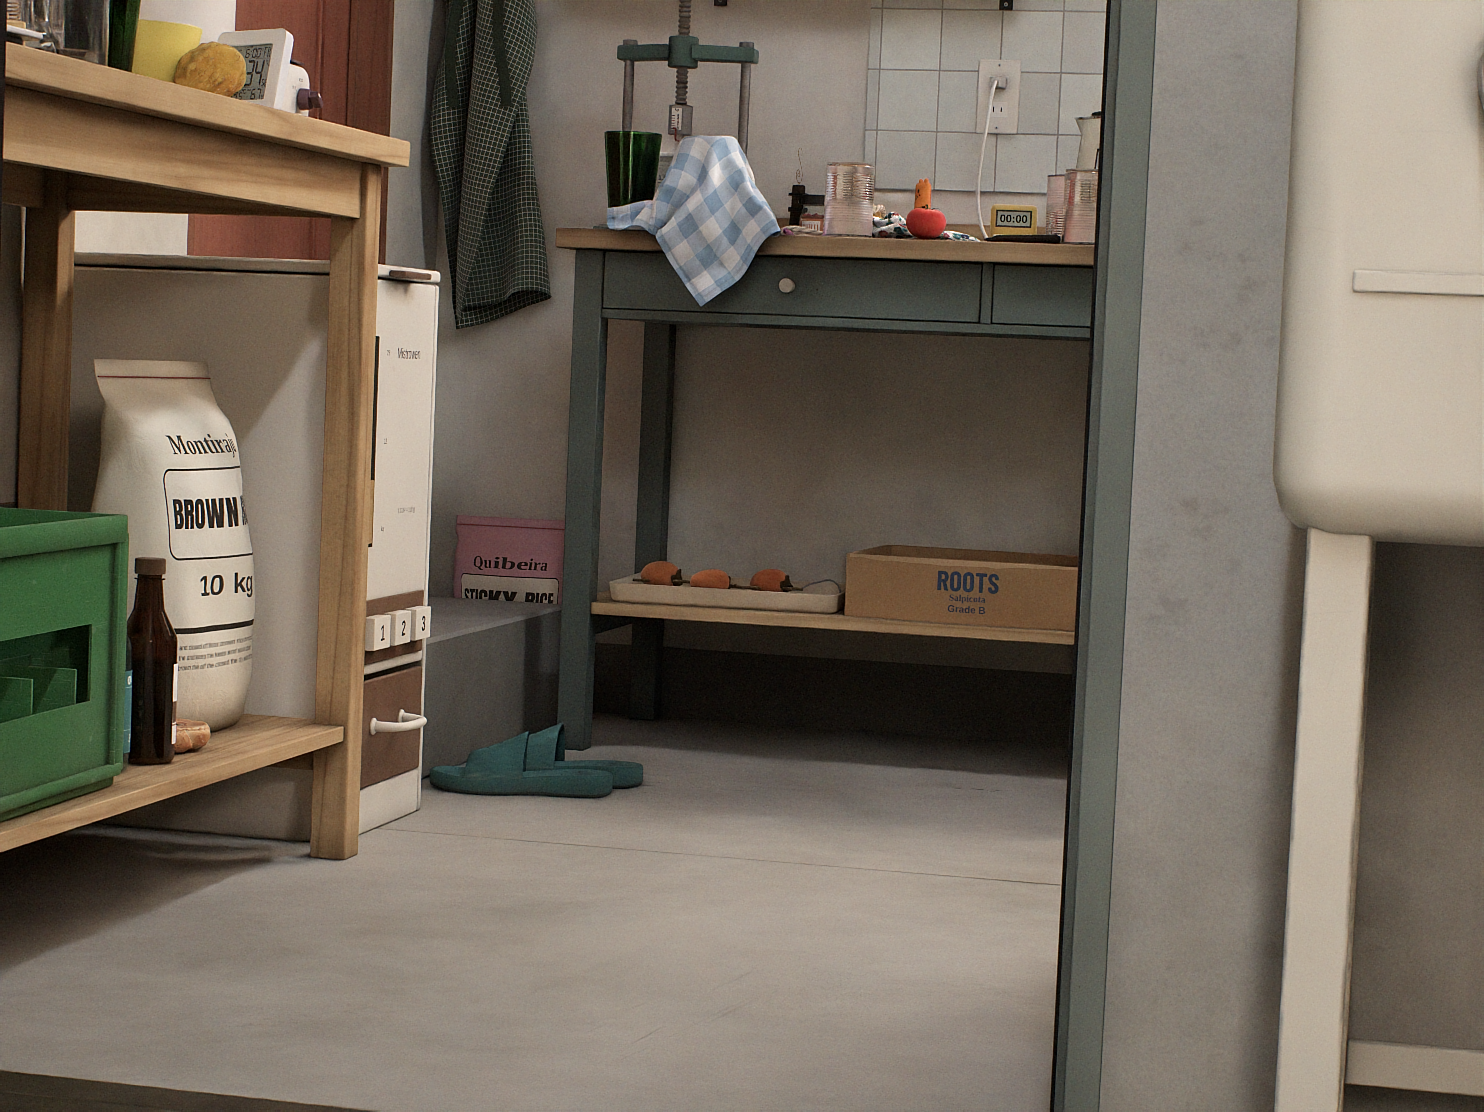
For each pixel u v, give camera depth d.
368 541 3.518
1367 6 1.583
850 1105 2.357
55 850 3.362
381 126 4.641
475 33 4.765
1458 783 1.947
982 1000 2.775
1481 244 1.576
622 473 4.867
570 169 4.858
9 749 2.604
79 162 2.624
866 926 3.119
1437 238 1.581
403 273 3.526
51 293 3.423
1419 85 1.579
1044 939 3.089
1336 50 1.591
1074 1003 2.015
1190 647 1.982
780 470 4.805
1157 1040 2.003
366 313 3.344
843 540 4.787
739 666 4.835
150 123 2.766
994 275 4.229
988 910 3.243
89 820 2.719
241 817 3.507
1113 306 1.982
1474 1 1.570
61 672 2.748
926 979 2.860
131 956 2.804
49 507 3.439
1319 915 1.638
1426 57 1.577
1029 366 4.701
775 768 4.312
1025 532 4.718
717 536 4.836
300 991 2.685
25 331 3.433
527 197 4.798
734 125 4.790
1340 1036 1.640
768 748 4.534
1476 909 1.948
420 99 4.796
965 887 3.382
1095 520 1.993
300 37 4.466
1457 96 1.575
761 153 4.782
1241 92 1.954
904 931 3.100
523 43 4.742
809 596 4.369
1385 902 1.962
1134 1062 2.007
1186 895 1.992
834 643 4.800
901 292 4.261
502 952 2.900
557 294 4.875
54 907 3.027
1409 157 1.582
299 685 3.480
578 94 4.847
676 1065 2.466
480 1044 2.510
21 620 2.614
